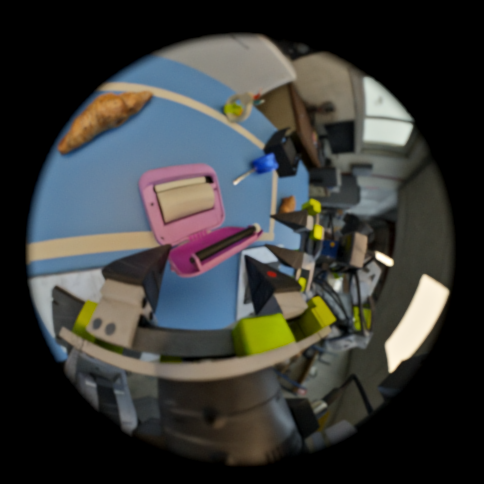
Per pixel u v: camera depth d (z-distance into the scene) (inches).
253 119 8.50
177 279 7.41
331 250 5.72
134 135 3.01
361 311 4.14
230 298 11.78
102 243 3.56
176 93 2.96
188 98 3.74
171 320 7.34
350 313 112.30
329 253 5.80
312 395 33.27
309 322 2.32
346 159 40.52
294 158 13.22
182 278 7.68
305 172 22.16
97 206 2.97
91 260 3.10
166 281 6.83
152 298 2.08
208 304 9.81
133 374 18.79
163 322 6.85
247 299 12.72
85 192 2.17
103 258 3.68
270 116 19.13
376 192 56.39
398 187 29.69
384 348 20.33
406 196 23.78
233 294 11.99
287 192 16.40
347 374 37.37
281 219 6.48
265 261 14.23
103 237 3.57
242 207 10.44
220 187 8.36
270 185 12.88
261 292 3.08
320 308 2.48
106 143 2.00
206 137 6.22
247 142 8.94
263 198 12.37
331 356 62.02
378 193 55.81
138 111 2.10
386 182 36.06
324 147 35.65
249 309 14.09
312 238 6.62
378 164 27.64
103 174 2.68
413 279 18.05
